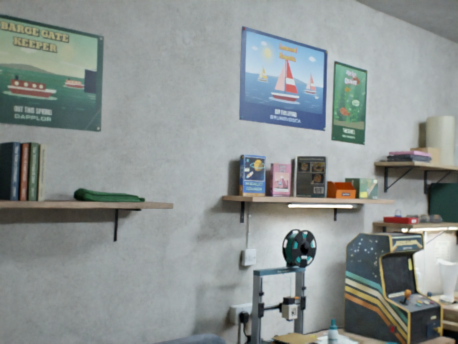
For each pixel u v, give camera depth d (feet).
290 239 7.725
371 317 8.952
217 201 7.939
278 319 8.781
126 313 6.960
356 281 9.191
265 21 8.566
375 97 10.515
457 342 9.259
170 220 7.399
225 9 8.027
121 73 6.901
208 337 7.216
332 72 9.657
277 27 8.743
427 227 10.166
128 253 6.976
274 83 8.692
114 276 6.846
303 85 9.144
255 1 8.424
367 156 10.351
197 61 7.691
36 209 6.195
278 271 7.653
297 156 8.905
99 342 6.714
